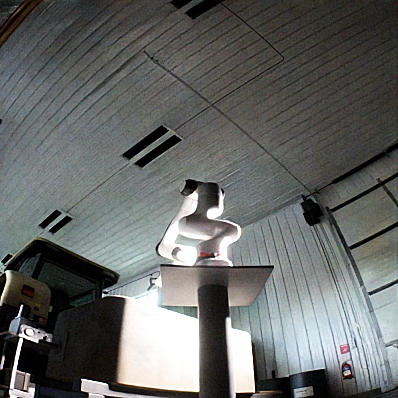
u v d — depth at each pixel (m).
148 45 4.595
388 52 4.438
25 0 2.386
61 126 5.701
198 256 1.117
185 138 5.986
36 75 4.840
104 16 4.117
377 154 6.236
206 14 4.181
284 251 6.433
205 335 0.816
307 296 5.197
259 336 5.180
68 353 0.979
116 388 0.757
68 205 7.303
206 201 1.338
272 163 6.448
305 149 6.183
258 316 5.569
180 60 4.827
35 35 4.220
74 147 6.084
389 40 4.238
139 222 7.736
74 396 0.698
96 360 0.848
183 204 1.583
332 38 4.387
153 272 9.215
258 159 6.377
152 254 8.729
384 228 4.941
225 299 0.945
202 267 0.909
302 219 6.719
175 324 1.172
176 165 6.474
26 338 1.861
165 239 1.621
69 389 0.940
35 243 4.914
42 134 5.812
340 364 3.630
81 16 4.066
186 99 5.381
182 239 8.237
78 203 7.253
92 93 5.226
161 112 5.577
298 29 4.307
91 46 4.532
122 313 1.040
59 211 7.301
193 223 1.225
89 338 0.968
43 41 4.339
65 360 0.954
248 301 1.098
